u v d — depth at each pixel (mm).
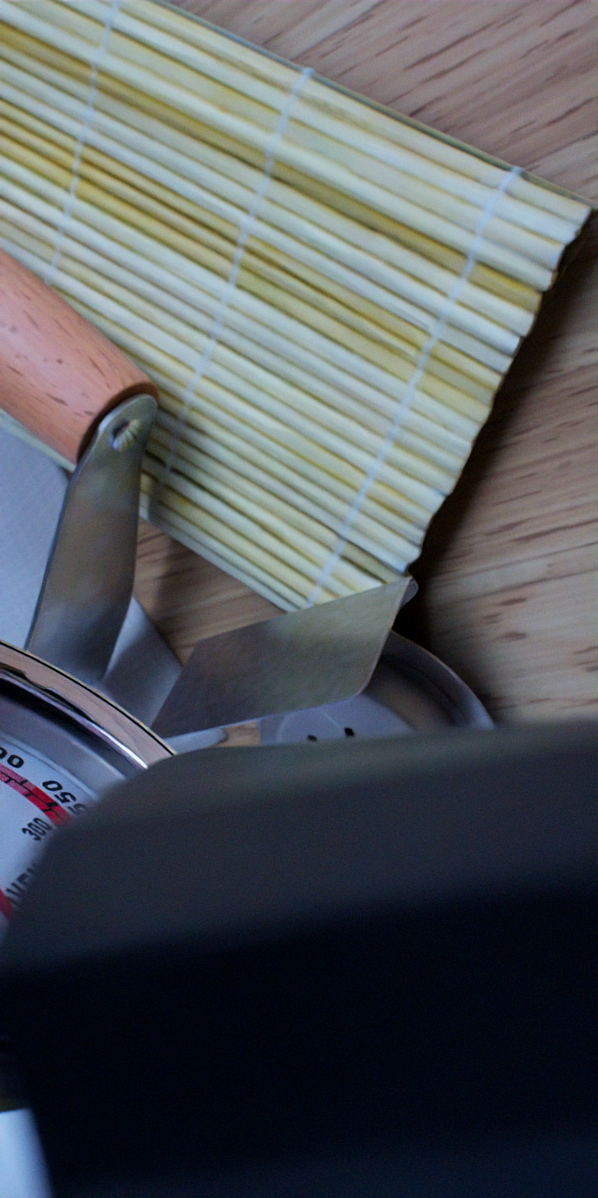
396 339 245
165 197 265
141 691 332
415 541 257
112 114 265
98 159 271
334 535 270
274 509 277
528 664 264
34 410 261
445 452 247
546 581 255
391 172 232
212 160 255
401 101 239
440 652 275
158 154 262
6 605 352
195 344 274
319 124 238
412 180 230
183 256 270
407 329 242
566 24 217
